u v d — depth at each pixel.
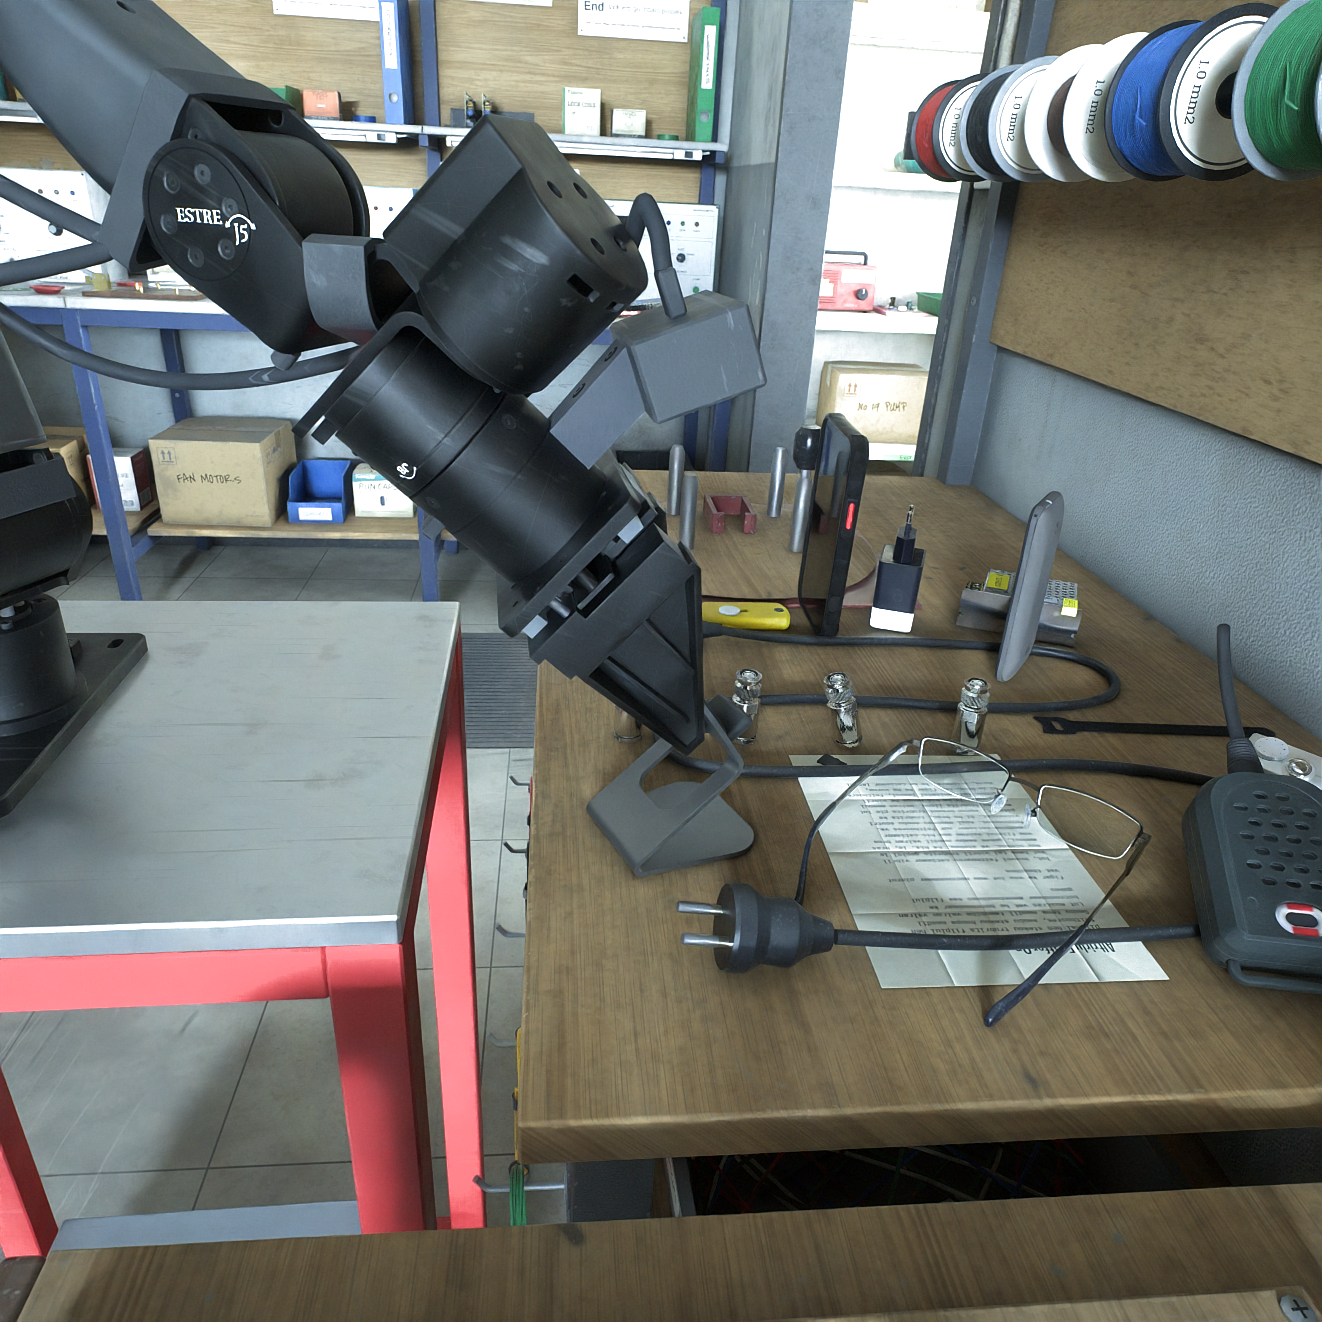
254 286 0.337
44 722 0.507
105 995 0.409
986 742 0.577
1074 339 0.861
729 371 0.357
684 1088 0.344
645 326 0.369
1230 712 0.468
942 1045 0.367
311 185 0.347
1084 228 0.846
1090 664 0.676
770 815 0.498
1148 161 0.563
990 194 0.991
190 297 2.260
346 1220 0.888
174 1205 1.149
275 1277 0.279
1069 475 0.909
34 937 0.390
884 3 2.359
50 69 0.332
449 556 3.163
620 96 2.662
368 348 0.342
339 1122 1.260
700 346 0.351
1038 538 0.600
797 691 0.624
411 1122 0.460
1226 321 0.665
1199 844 0.424
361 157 2.673
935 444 1.233
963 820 0.501
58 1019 1.388
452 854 0.771
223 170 0.323
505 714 2.238
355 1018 0.427
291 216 0.336
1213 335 0.678
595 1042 0.361
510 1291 0.278
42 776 0.484
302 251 0.324
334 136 2.446
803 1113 0.338
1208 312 0.684
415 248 0.325
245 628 0.651
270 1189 1.172
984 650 0.696
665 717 0.419
